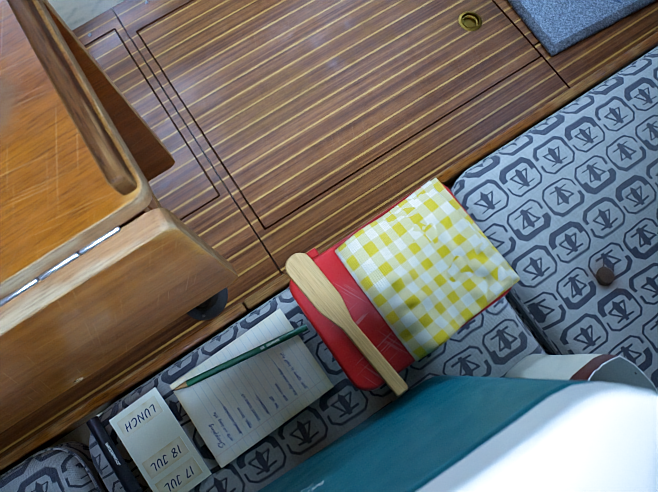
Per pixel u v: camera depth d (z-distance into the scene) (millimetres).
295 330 517
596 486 180
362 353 432
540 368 441
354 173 1033
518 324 537
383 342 437
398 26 1105
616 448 183
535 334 581
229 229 1000
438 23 1106
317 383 511
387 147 1038
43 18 310
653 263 545
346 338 438
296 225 1001
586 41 1093
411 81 1073
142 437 500
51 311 298
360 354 435
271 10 1119
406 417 375
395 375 426
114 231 294
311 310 444
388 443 327
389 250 441
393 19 1110
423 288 432
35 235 276
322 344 529
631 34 1098
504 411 233
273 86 1073
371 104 1061
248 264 984
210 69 1085
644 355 522
